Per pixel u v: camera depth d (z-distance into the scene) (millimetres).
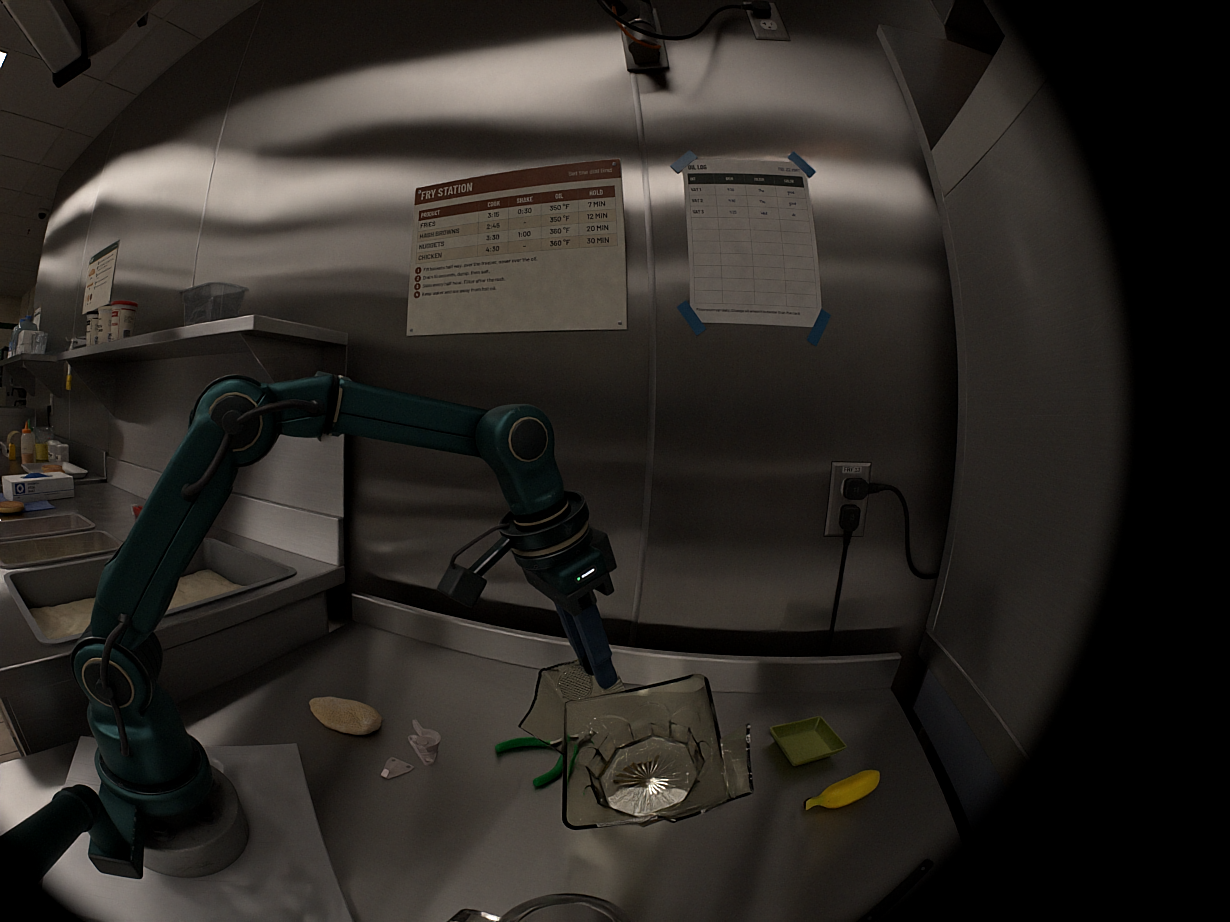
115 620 248
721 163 668
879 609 546
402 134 927
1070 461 195
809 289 616
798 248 621
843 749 362
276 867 254
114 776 224
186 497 267
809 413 620
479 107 853
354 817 359
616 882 268
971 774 201
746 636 643
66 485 1101
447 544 866
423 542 886
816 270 610
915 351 538
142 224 1426
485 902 254
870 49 517
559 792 416
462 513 854
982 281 374
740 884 226
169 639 543
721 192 670
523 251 808
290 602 781
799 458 625
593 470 760
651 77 712
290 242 1051
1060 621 158
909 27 458
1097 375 152
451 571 337
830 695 509
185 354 1107
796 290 625
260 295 1088
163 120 1452
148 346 907
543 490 346
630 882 265
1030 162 204
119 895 142
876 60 515
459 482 857
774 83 616
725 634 659
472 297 847
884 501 559
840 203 586
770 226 638
